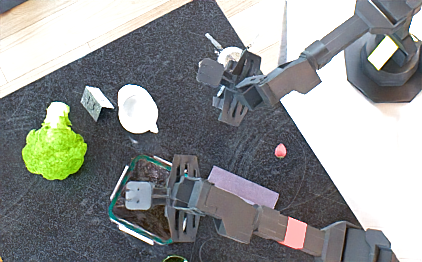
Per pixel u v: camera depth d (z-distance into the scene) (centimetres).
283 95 155.8
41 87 192.4
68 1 289.0
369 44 195.6
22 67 278.3
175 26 197.0
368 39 196.2
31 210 178.8
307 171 177.9
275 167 178.8
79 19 285.2
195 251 171.8
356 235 143.9
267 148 181.0
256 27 278.2
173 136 184.1
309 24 208.4
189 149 182.3
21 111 189.9
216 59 192.1
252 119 184.4
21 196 180.5
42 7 288.7
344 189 188.1
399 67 192.2
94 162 182.7
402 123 194.3
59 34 283.1
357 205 186.2
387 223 183.7
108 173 181.3
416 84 197.6
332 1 211.0
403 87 197.5
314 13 209.8
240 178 176.2
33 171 178.0
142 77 191.5
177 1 285.4
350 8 209.6
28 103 190.7
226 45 193.5
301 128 195.7
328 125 195.5
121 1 287.2
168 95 188.8
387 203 185.8
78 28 283.6
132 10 285.2
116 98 189.5
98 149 184.1
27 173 182.8
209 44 194.0
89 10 286.6
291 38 207.0
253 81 157.5
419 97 197.0
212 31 195.6
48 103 190.3
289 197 175.5
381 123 194.7
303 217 173.3
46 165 172.5
